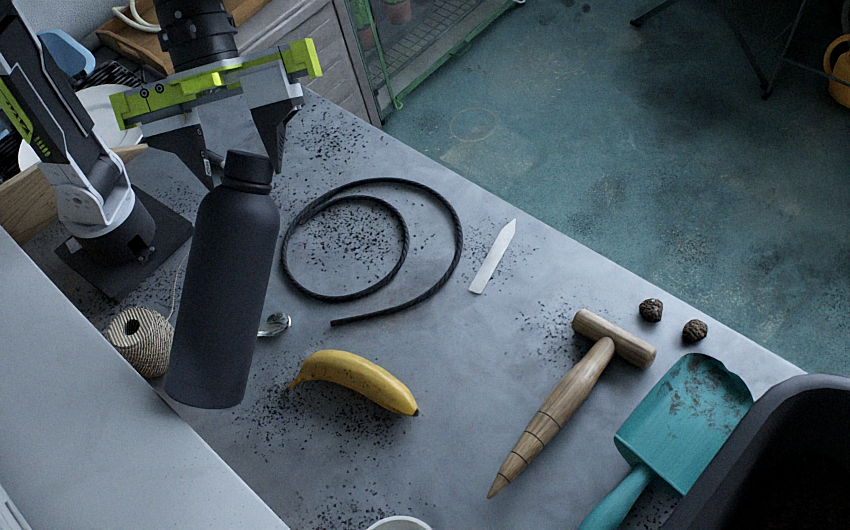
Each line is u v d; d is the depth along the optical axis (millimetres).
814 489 680
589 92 2309
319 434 851
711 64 2292
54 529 627
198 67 651
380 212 1025
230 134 1167
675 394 792
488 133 2281
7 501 618
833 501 670
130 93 686
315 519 795
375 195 1045
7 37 770
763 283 1837
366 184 1060
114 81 1501
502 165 2197
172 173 1138
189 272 693
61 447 683
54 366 747
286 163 1110
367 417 853
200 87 653
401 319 921
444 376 866
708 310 1821
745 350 824
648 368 831
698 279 1874
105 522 632
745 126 2131
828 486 679
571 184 2114
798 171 2011
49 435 692
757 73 2185
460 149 2262
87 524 631
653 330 857
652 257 1933
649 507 746
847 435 666
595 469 777
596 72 2354
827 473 687
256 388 899
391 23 2430
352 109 2214
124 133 1322
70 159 883
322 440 846
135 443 685
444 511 778
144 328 889
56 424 701
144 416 705
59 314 795
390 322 921
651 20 2452
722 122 2154
